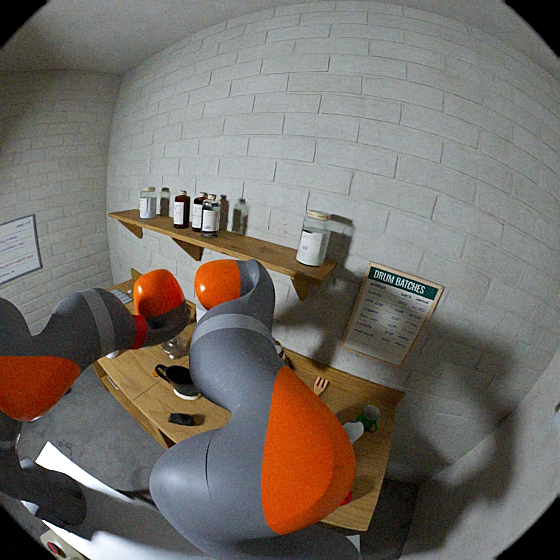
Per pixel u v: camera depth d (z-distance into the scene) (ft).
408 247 2.257
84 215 4.595
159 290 1.478
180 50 2.597
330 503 0.351
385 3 1.023
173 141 3.340
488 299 1.882
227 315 1.043
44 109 2.081
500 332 1.847
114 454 3.109
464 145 1.561
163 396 2.513
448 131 1.591
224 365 0.791
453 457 2.535
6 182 2.013
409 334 2.484
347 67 1.805
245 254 2.439
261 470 0.409
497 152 1.345
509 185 1.392
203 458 0.456
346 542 0.375
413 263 2.277
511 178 1.348
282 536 0.408
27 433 2.011
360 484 1.676
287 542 0.377
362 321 2.745
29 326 3.458
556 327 1.249
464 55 0.967
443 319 2.249
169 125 3.276
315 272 2.251
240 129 2.715
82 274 5.027
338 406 2.821
